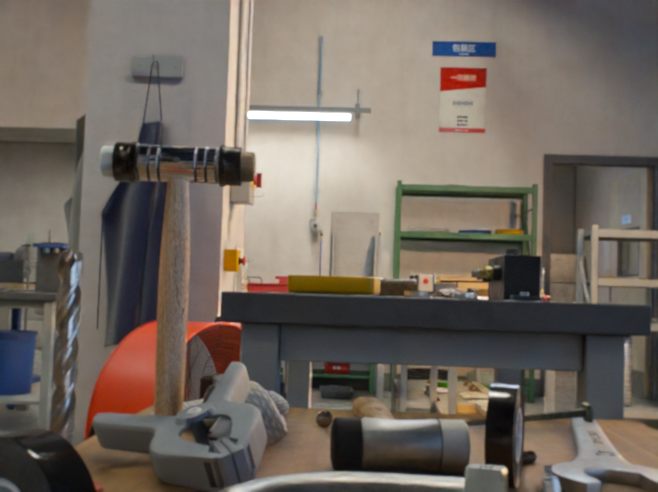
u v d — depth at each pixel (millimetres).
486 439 558
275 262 7493
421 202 7472
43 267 5151
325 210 7503
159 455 551
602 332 1045
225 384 642
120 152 665
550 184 7427
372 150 7518
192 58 3258
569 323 1047
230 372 665
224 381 648
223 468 520
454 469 613
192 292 3202
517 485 581
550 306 1049
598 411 1063
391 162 7505
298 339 1094
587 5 7517
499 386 583
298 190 7524
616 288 8169
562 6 7526
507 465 556
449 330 1087
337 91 7564
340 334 1093
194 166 668
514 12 7541
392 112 7532
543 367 1079
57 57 7692
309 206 7511
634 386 7636
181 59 3245
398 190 6985
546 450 734
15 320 5594
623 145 7428
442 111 7511
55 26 7711
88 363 3202
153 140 3172
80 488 316
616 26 7495
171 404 661
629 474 604
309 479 450
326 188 7515
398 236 6962
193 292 3202
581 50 7495
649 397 7563
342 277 1111
